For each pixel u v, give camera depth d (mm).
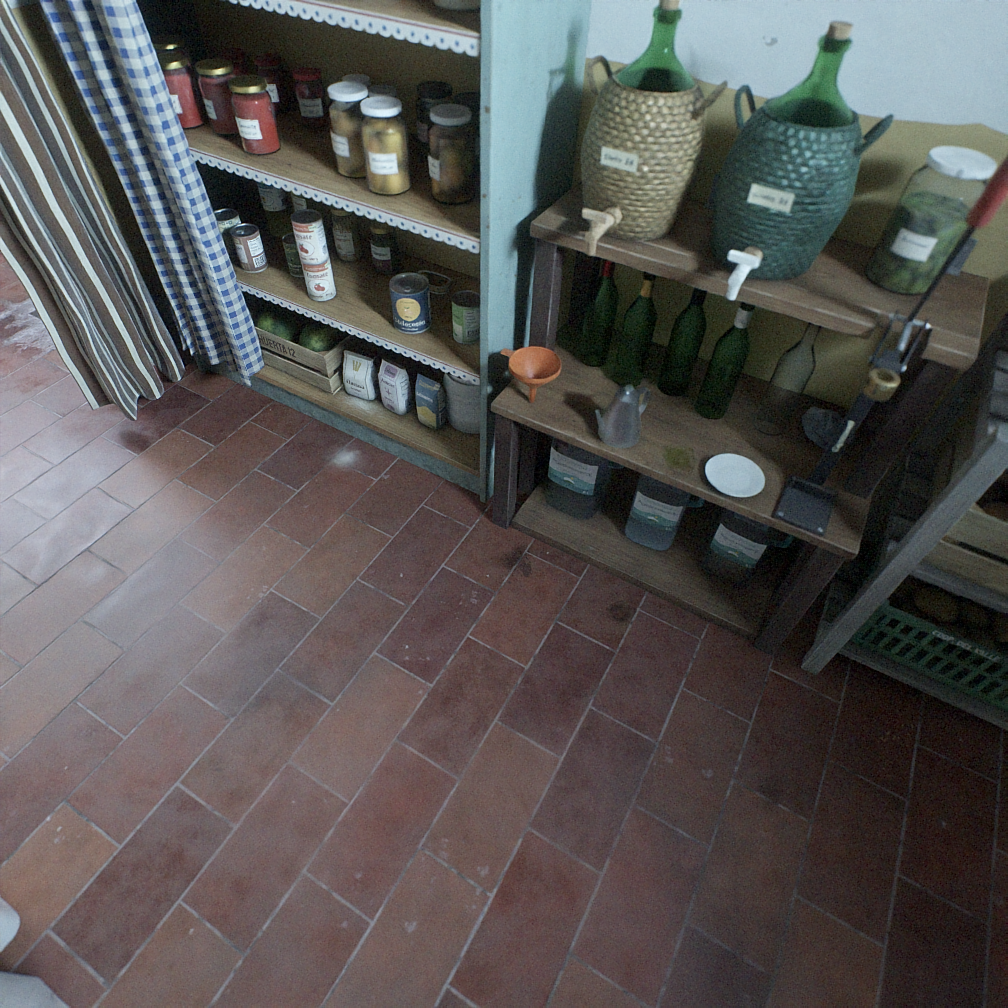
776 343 1544
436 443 1917
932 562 1280
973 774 1451
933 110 1119
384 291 1808
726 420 1514
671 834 1352
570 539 1804
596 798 1394
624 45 1292
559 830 1351
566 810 1377
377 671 1570
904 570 1251
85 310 1782
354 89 1370
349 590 1717
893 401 1430
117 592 1692
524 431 1775
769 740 1488
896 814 1391
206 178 1990
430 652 1607
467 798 1387
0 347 2343
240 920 1232
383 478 1982
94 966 1180
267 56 1648
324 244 1670
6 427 2077
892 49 1093
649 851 1330
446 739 1468
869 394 1082
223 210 1867
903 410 1197
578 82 1356
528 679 1568
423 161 1548
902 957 1225
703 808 1387
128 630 1622
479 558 1797
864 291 1188
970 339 1098
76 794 1369
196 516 1864
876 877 1312
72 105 1664
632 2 1238
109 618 1642
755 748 1475
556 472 1757
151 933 1215
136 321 2034
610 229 1272
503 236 1341
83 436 2062
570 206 1375
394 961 1197
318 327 1995
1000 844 1359
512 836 1341
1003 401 1103
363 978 1179
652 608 1709
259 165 1507
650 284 1386
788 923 1256
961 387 1352
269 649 1599
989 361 1237
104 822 1335
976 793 1425
